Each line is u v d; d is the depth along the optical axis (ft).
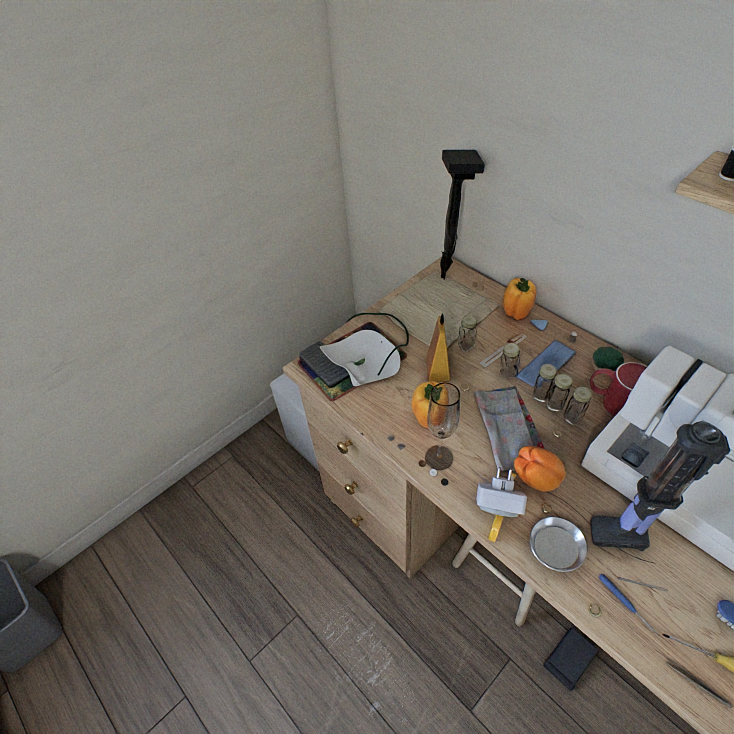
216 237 4.870
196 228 4.668
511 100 3.658
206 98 4.111
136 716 4.738
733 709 2.560
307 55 4.536
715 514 2.934
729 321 3.409
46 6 3.133
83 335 4.443
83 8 3.263
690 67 2.790
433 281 4.721
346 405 3.864
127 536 5.860
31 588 5.126
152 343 4.995
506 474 3.441
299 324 6.403
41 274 3.934
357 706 4.716
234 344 5.789
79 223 3.933
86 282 4.215
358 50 4.432
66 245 3.951
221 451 6.535
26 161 3.481
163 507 6.072
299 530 5.820
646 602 2.894
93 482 5.400
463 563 5.507
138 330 4.806
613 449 3.232
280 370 6.622
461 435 3.652
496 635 5.046
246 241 5.144
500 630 5.073
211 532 5.848
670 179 3.182
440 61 3.902
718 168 2.786
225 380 5.996
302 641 5.084
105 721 4.723
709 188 2.666
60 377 4.500
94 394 4.837
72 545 5.612
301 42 4.431
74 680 4.948
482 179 4.238
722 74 2.706
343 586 5.406
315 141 5.092
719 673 2.660
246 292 5.503
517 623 5.057
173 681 4.908
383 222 5.527
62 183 3.706
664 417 2.809
